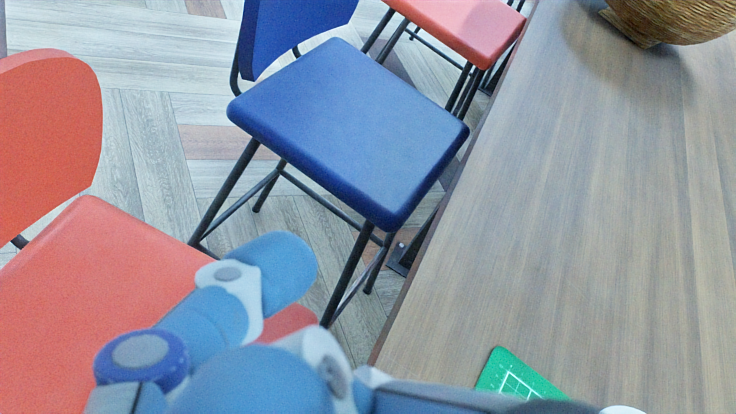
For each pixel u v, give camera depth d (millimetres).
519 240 682
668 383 625
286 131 1062
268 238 162
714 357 683
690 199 908
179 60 2095
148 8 2218
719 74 1352
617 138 944
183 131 1882
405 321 542
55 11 2010
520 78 947
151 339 121
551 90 962
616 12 1230
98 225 793
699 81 1268
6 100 595
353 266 1188
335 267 1766
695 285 762
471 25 1647
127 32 2084
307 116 1112
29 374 643
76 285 728
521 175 769
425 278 586
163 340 121
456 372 528
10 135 619
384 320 1710
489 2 1802
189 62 2109
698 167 992
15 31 1878
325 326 1293
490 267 633
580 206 776
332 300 1250
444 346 541
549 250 691
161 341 121
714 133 1114
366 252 1853
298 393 71
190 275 799
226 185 1226
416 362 518
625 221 795
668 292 730
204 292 139
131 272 768
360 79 1260
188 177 1770
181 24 2232
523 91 922
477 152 764
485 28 1670
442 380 516
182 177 1761
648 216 827
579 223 751
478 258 635
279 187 1887
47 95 638
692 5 1101
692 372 651
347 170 1058
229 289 142
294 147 1044
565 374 576
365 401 91
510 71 949
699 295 751
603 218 779
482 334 568
